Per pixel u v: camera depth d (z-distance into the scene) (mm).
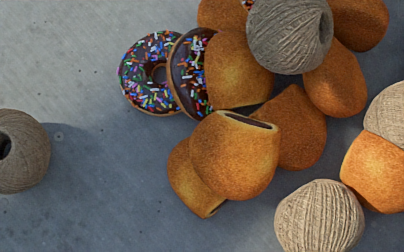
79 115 592
